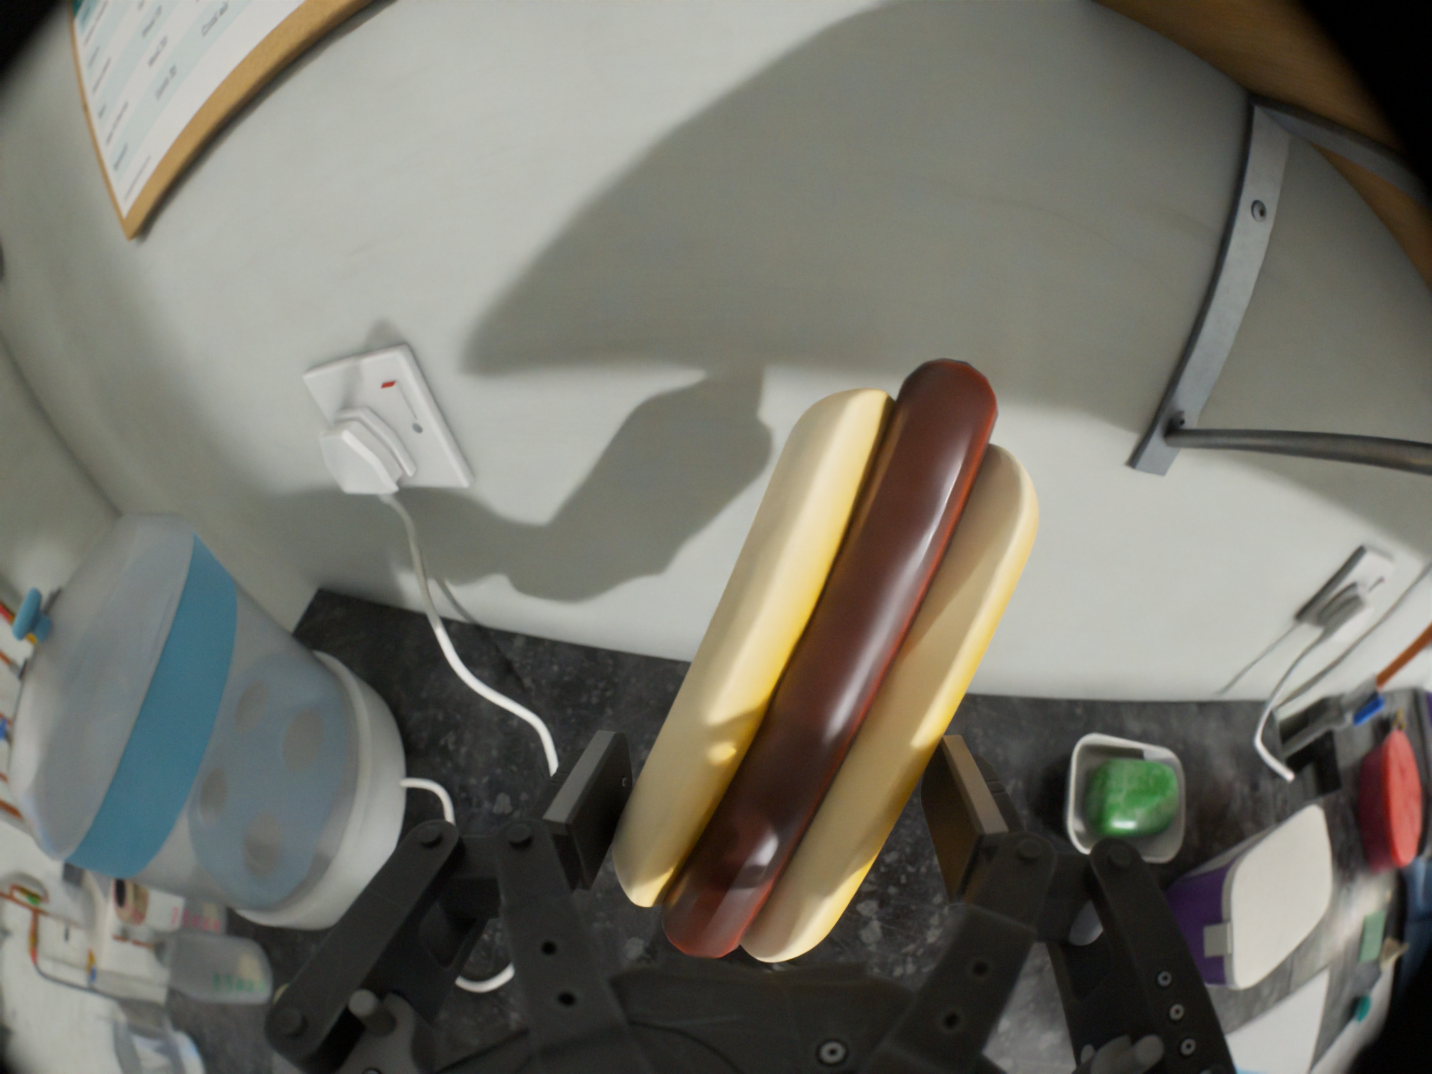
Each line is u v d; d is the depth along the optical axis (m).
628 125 0.102
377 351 0.181
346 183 0.117
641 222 0.127
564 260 0.142
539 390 0.191
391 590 0.403
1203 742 0.230
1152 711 0.263
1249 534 0.130
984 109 0.072
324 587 0.458
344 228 0.134
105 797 0.084
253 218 0.124
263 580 0.527
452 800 0.309
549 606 0.345
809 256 0.125
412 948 0.057
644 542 0.259
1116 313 0.101
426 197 0.124
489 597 0.358
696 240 0.129
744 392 0.172
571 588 0.316
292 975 0.209
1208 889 0.130
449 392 0.200
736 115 0.095
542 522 0.265
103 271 0.129
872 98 0.081
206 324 0.176
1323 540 0.101
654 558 0.268
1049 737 0.278
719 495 0.218
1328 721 0.147
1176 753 0.235
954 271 0.115
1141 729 0.258
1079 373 0.123
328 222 0.131
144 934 0.460
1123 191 0.070
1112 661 0.243
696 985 0.051
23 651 0.319
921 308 0.128
